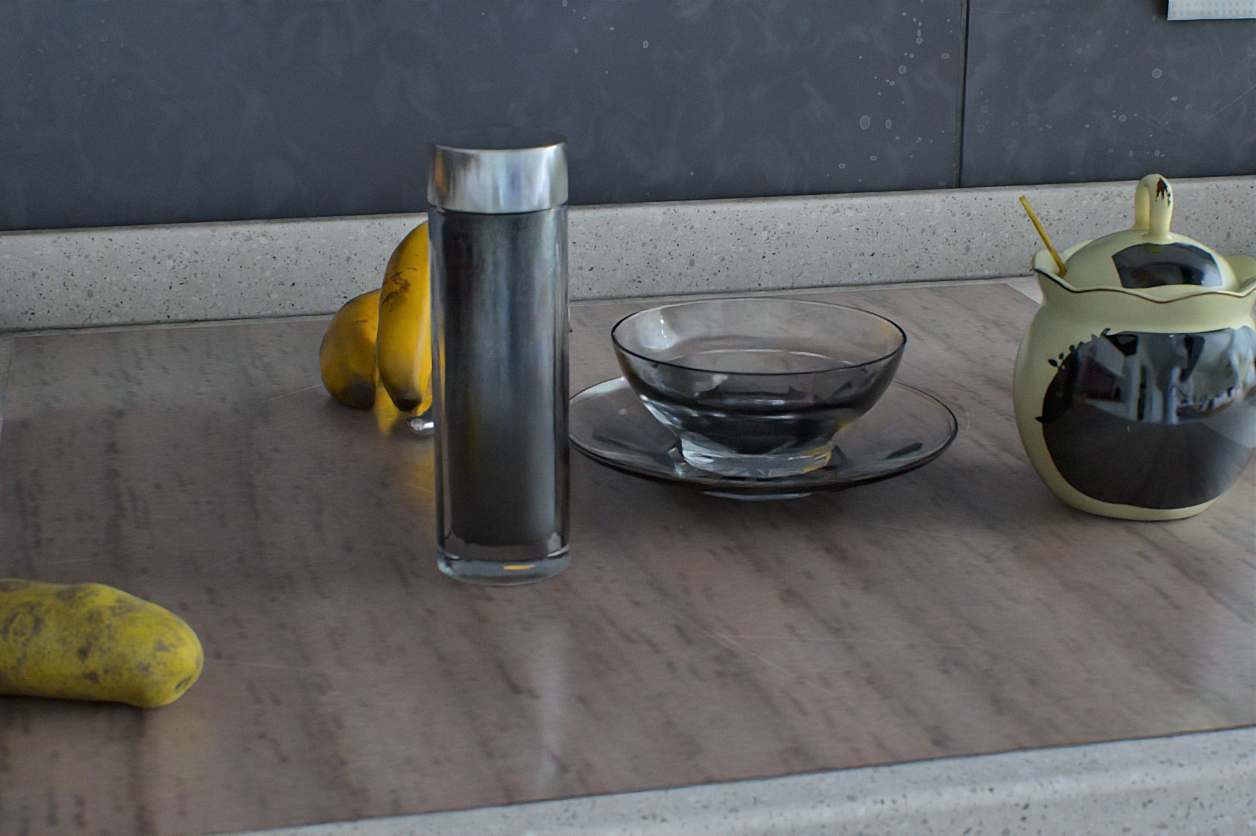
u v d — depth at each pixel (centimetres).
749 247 120.8
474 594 78.7
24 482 90.2
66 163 113.2
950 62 122.4
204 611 77.1
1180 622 76.4
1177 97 126.1
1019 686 71.3
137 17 111.8
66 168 113.2
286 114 115.0
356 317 103.8
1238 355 83.7
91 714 69.0
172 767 65.5
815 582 79.9
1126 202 125.2
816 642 74.6
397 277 100.6
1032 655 73.6
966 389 103.3
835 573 80.8
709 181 121.3
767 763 65.9
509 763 65.8
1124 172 126.8
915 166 123.7
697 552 82.8
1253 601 78.3
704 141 120.5
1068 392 84.2
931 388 103.5
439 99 116.5
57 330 113.5
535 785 64.5
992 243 124.1
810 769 65.5
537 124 118.1
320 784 64.5
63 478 90.7
